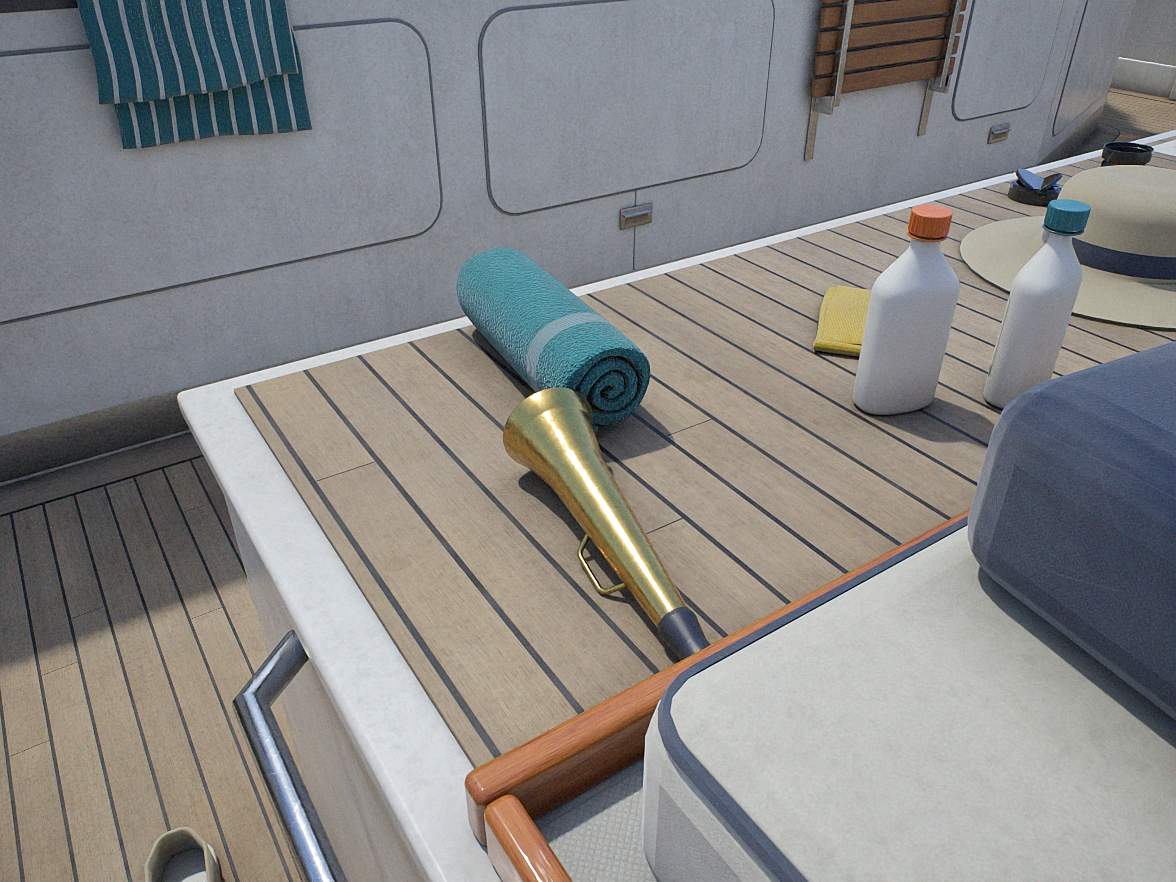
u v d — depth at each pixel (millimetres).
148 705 1250
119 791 1134
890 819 303
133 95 1441
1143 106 4286
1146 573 315
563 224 2119
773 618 503
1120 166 1008
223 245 1702
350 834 805
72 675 1296
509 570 590
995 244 1061
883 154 2634
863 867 291
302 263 1810
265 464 702
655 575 540
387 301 1954
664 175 2212
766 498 656
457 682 509
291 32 1526
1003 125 2882
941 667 361
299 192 1736
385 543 613
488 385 798
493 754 468
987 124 2844
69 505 1638
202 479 1707
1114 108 4252
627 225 2217
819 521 633
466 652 528
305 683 743
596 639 537
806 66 2314
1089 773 319
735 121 2259
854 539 616
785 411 759
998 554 376
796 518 636
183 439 1823
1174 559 305
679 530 625
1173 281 936
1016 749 327
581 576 585
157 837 1080
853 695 349
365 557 601
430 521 633
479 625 547
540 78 1908
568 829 432
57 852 1064
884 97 2527
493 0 1781
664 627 517
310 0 1598
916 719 339
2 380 1602
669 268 1040
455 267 2010
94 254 1586
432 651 529
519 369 761
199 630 1371
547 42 1879
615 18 1942
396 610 558
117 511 1623
